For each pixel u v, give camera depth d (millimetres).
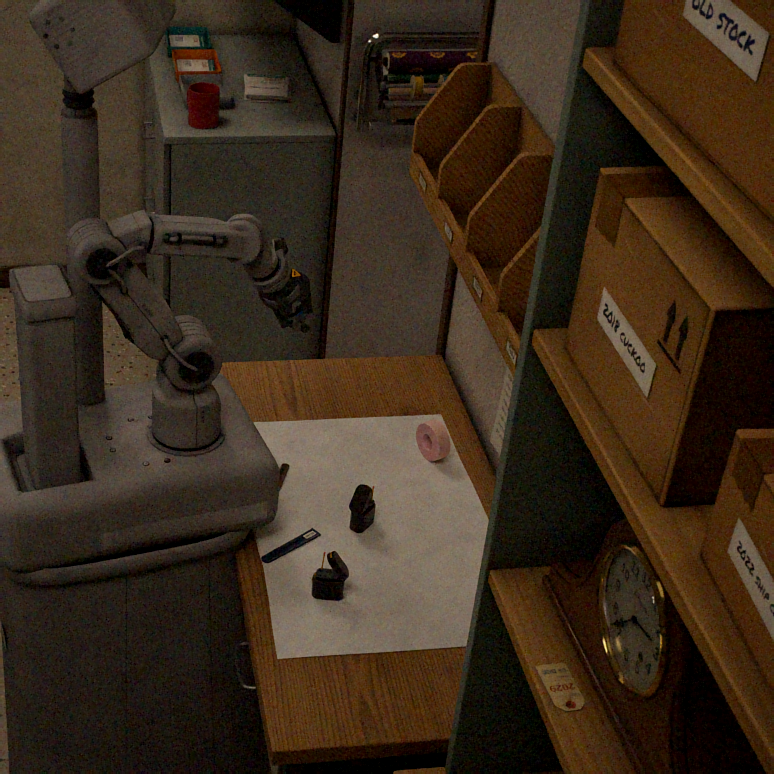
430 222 3808
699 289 1120
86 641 2189
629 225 1243
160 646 2244
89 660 2212
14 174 4418
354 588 2154
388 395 2597
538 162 2057
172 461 2112
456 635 2079
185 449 2134
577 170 1349
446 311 2682
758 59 995
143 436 2160
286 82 3901
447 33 3452
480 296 2058
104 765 2346
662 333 1188
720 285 1125
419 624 2095
